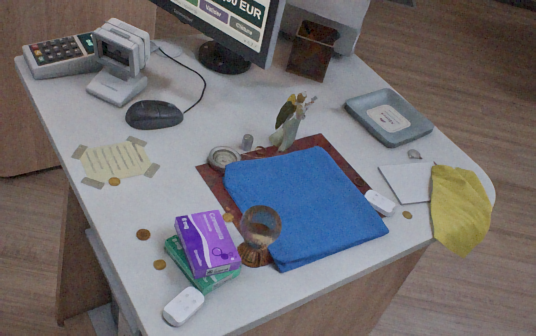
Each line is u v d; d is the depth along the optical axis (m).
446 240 0.968
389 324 2.034
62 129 0.933
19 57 1.050
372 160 1.068
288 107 0.972
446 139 1.182
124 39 0.958
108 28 0.970
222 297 0.763
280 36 1.346
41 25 1.739
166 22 3.251
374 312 1.157
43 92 0.992
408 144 1.136
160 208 0.855
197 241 0.769
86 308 1.689
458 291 2.231
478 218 1.005
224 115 1.065
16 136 1.976
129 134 0.963
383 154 1.091
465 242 1.005
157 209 0.852
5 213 2.002
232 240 0.786
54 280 1.850
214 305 0.751
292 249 0.842
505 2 4.802
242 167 0.942
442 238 0.960
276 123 0.994
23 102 1.895
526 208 2.738
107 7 1.824
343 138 1.099
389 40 3.757
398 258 0.921
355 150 1.079
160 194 0.877
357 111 1.151
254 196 0.912
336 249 0.865
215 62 1.169
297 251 0.840
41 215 2.032
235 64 1.181
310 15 1.277
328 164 1.001
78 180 0.859
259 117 1.086
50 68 1.010
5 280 1.809
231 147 1.000
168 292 0.749
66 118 0.956
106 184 0.866
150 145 0.955
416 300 2.147
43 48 1.035
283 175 0.963
